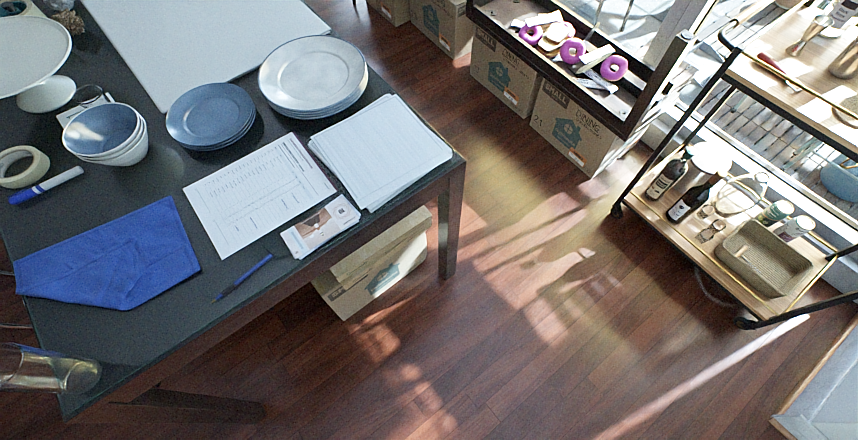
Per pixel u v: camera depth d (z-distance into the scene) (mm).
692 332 1517
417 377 1439
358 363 1460
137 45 1089
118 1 1172
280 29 1124
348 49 1040
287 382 1429
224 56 1072
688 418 1381
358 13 2370
